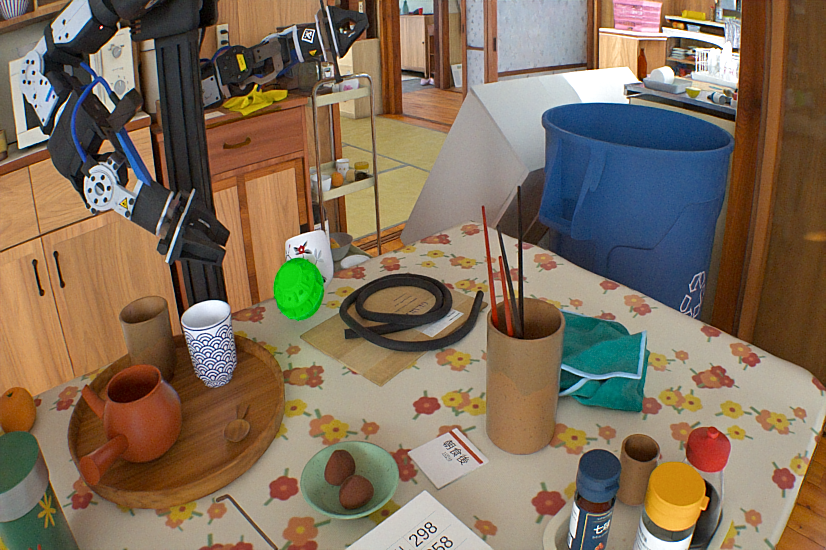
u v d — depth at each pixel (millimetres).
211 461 555
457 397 665
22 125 1353
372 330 772
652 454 497
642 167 1342
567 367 644
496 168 1918
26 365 1471
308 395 673
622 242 1432
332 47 1038
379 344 739
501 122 1880
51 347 1529
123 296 1687
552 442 587
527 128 1927
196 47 835
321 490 525
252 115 1828
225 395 656
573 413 627
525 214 2116
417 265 980
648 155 1315
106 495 488
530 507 509
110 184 628
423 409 647
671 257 1431
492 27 3155
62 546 385
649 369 688
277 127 1958
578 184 1474
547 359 533
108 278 1635
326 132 2599
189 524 486
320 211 2215
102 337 1659
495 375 555
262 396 656
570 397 653
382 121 5793
